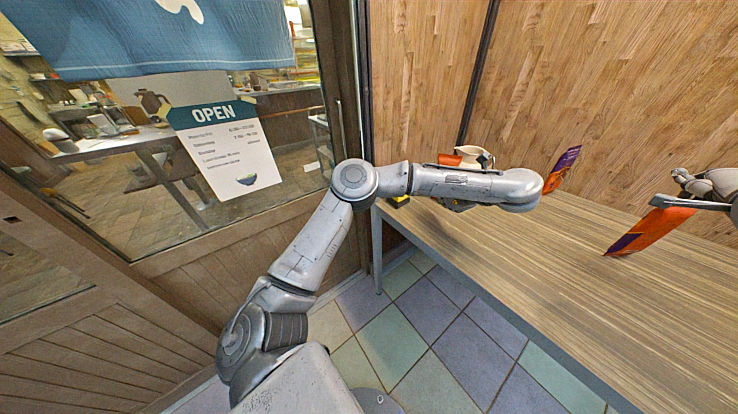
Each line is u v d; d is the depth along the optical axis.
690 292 0.432
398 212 0.701
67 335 0.538
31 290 1.382
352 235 1.154
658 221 0.417
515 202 0.365
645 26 0.498
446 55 0.698
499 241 0.573
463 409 0.827
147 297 0.605
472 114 0.928
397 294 1.244
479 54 0.790
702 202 0.264
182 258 0.653
